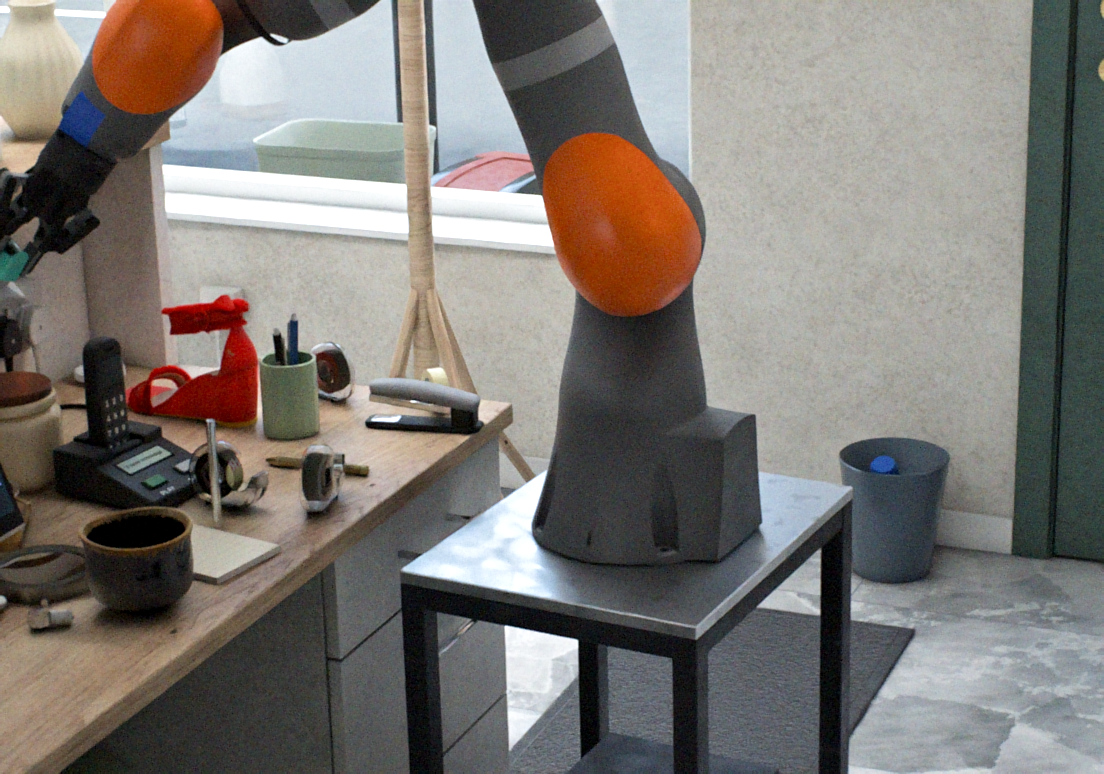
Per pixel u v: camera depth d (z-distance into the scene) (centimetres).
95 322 330.8
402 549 290.8
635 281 262.4
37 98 306.3
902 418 451.4
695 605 263.3
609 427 272.8
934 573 442.5
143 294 326.2
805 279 450.8
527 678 404.9
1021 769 370.2
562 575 272.0
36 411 282.0
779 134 444.2
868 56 433.0
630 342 275.6
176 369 315.5
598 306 267.2
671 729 384.1
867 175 439.8
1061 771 369.3
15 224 267.4
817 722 385.2
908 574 437.8
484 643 316.4
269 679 283.6
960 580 439.2
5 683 236.2
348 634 280.0
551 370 478.1
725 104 446.6
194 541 267.6
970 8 423.1
